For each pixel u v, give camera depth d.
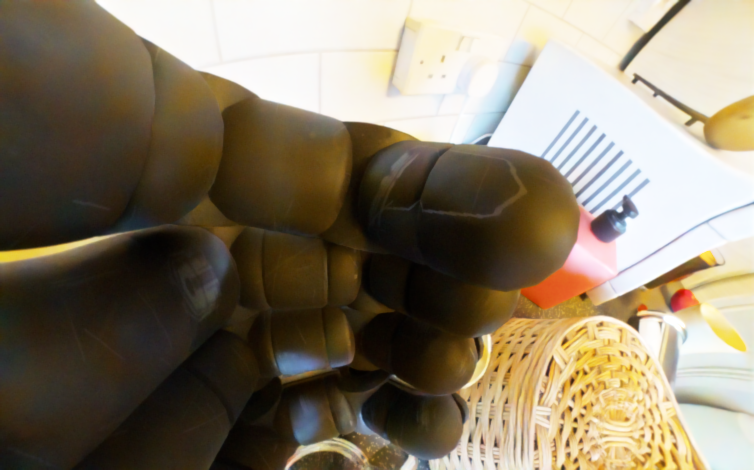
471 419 0.194
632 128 0.217
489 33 0.258
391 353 0.058
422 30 0.217
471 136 0.470
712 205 0.169
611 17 0.302
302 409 0.064
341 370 0.075
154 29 0.131
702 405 0.910
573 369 0.177
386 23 0.224
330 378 0.071
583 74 0.241
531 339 0.211
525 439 0.143
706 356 0.890
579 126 0.277
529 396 0.159
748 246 0.348
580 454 0.139
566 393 0.161
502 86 0.381
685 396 0.965
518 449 0.144
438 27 0.219
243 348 0.055
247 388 0.052
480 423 0.188
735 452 0.714
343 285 0.051
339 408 0.066
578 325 0.196
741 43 0.305
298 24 0.191
